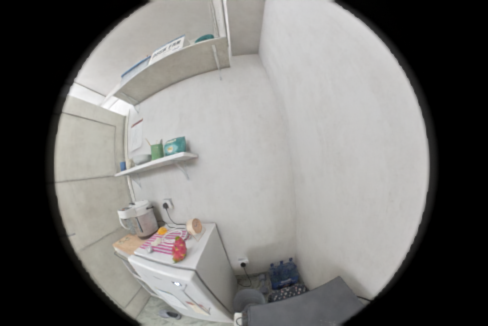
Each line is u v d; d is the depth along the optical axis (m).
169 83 0.651
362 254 0.135
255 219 0.714
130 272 0.335
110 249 0.288
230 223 0.716
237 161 0.702
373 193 0.148
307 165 0.505
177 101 0.690
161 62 0.413
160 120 0.695
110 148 0.525
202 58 0.519
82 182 0.228
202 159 0.703
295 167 0.651
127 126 0.688
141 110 0.692
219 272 0.458
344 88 0.174
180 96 0.688
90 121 0.281
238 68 0.677
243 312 0.149
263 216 0.713
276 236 0.718
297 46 0.251
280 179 0.703
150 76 0.480
